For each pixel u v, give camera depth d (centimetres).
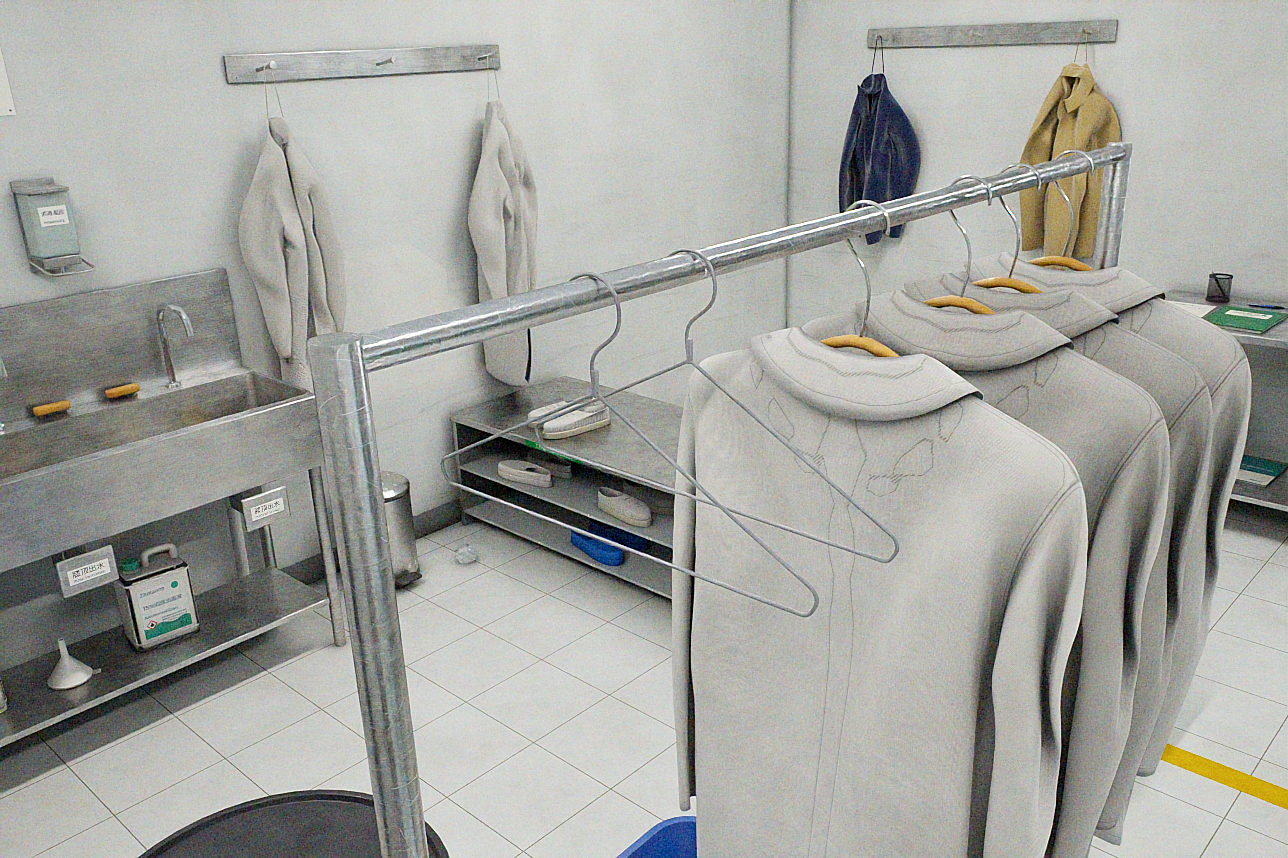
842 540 114.0
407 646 349.6
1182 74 415.5
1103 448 111.3
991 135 472.8
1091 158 132.9
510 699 319.5
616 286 77.9
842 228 97.7
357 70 360.9
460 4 386.1
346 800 158.8
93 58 302.9
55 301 308.1
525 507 432.5
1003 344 115.8
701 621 129.3
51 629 328.7
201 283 337.8
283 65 341.9
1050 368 113.6
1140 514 112.3
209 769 293.9
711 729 134.1
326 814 156.4
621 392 435.3
